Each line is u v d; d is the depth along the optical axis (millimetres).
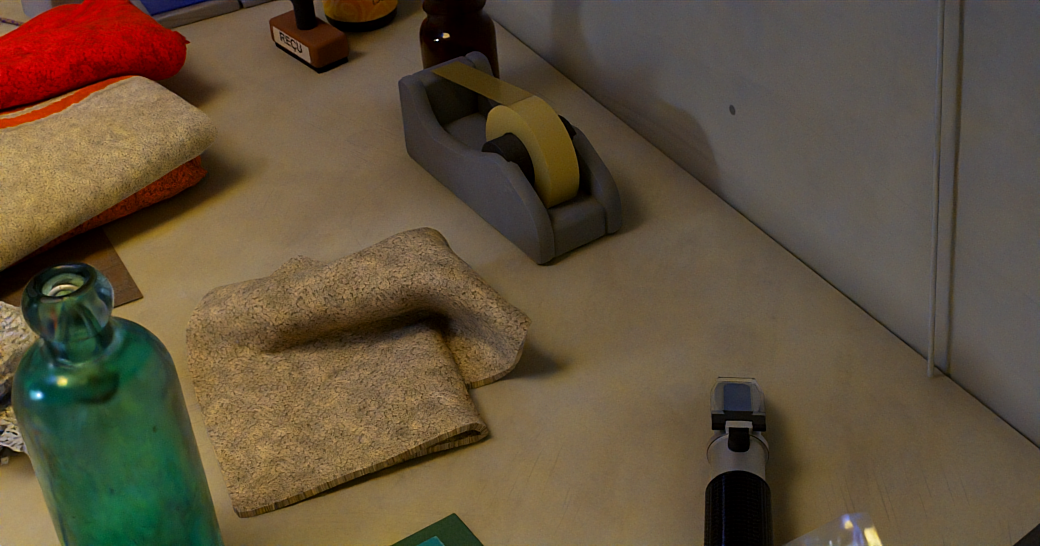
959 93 636
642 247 812
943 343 709
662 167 875
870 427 687
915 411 694
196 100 974
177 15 1056
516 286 790
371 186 878
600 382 724
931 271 679
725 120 815
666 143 884
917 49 651
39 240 806
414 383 707
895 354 727
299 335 745
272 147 920
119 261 829
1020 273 642
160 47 925
